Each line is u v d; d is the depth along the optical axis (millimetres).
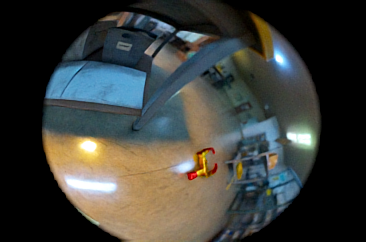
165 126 750
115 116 465
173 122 839
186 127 947
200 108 1412
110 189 231
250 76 4082
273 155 685
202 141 1057
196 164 815
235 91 7968
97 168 247
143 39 223
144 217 217
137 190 349
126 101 319
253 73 3211
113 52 225
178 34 2830
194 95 1479
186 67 168
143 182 410
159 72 1038
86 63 135
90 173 192
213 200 717
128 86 348
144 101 415
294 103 757
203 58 137
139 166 453
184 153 770
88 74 167
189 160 774
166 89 231
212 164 1017
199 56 139
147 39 231
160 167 551
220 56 128
